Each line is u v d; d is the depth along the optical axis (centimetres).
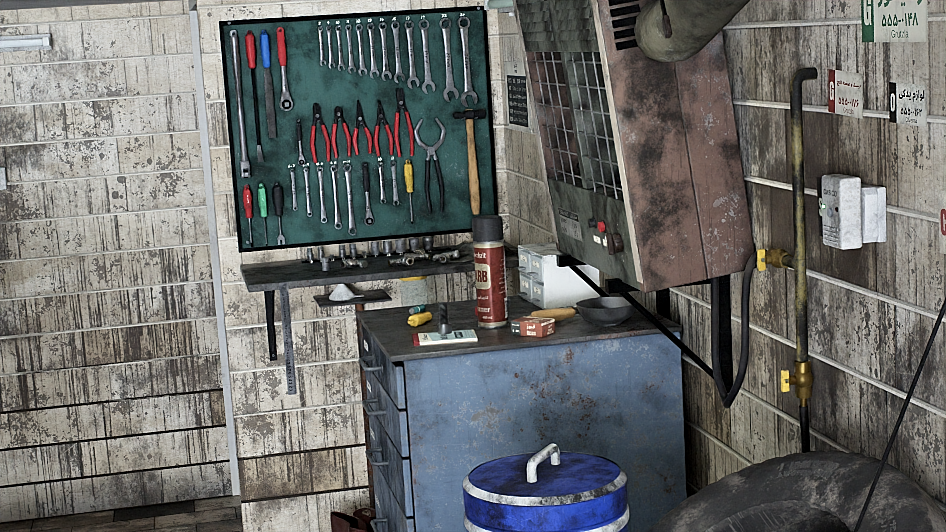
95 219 546.8
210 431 567.2
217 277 559.1
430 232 468.4
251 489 471.3
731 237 274.9
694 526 226.5
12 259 542.8
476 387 297.3
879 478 210.1
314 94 455.2
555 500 232.4
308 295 465.9
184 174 551.0
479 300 312.1
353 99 457.8
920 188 214.0
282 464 472.2
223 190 455.7
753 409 285.1
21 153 538.0
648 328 302.6
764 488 223.8
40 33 533.2
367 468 473.7
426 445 296.9
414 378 294.4
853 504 209.1
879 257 228.4
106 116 542.2
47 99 537.1
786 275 263.8
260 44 447.7
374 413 313.5
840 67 235.5
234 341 463.2
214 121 452.1
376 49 457.0
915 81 212.6
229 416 567.8
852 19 229.9
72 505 560.5
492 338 302.3
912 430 223.2
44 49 531.1
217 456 569.1
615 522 238.0
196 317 559.7
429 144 464.8
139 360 557.7
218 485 570.9
